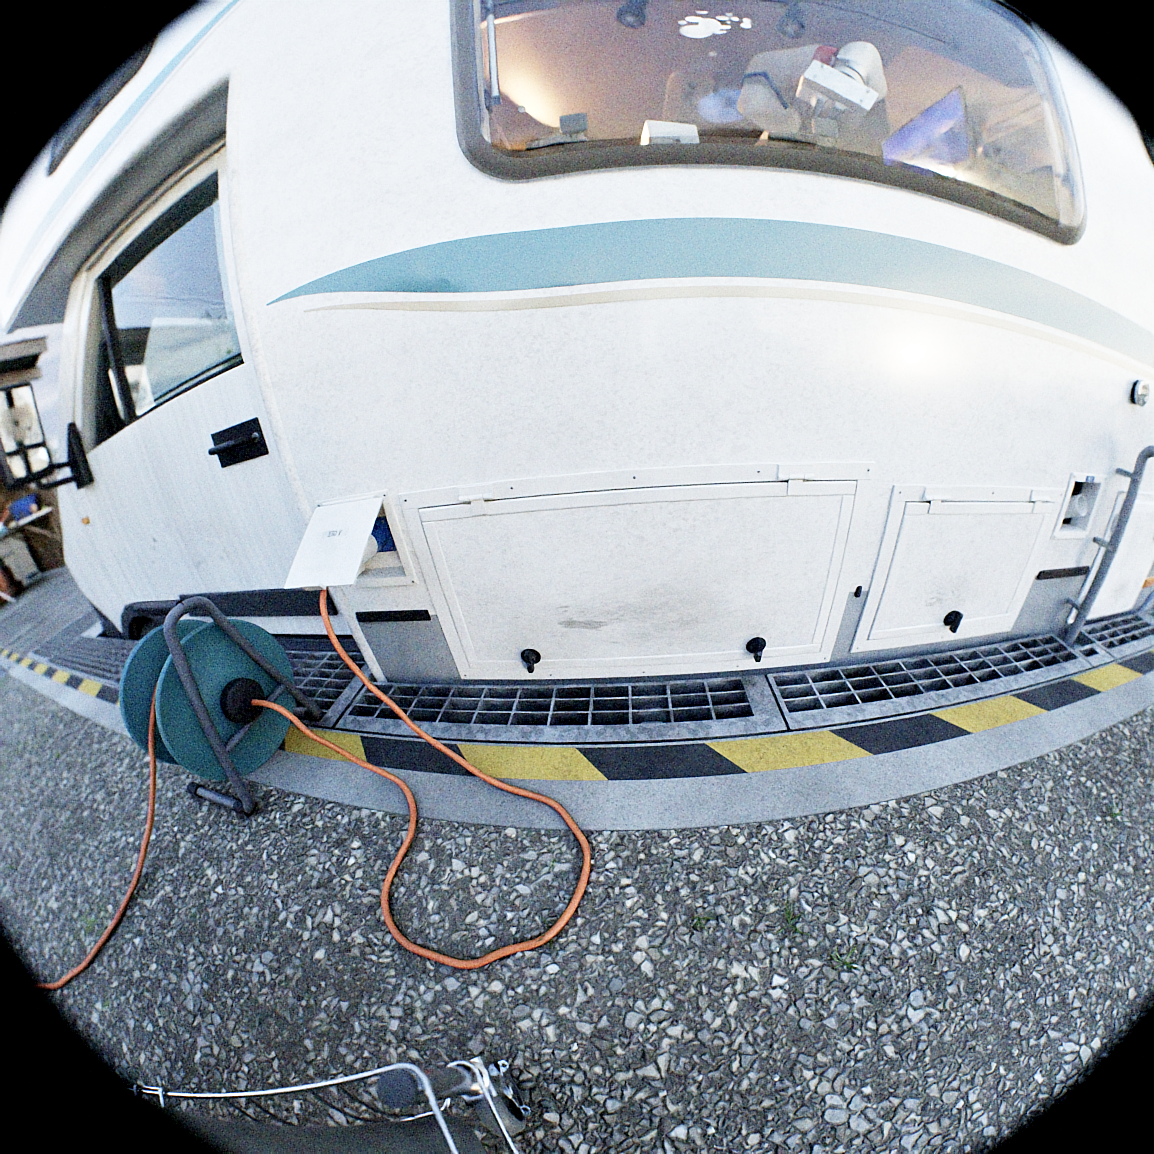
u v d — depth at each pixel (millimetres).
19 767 371
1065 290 334
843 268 401
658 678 770
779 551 612
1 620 1441
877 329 436
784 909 344
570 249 419
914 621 670
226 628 472
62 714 595
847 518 574
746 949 312
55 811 329
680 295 443
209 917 297
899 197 335
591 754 593
